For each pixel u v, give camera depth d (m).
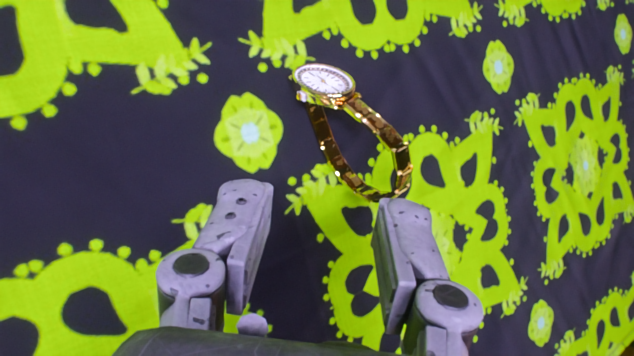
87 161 0.167
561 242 0.354
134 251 0.177
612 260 0.402
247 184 0.113
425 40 0.265
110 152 0.172
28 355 0.158
